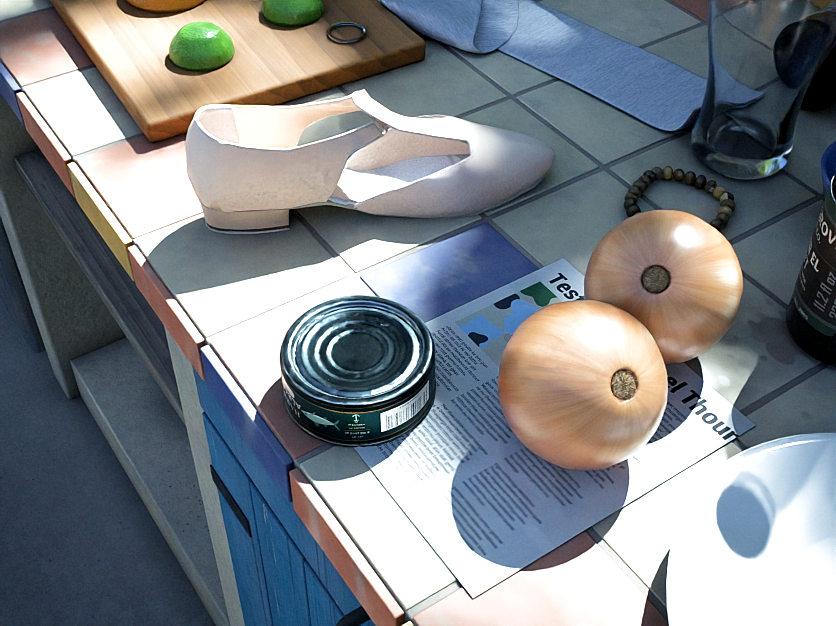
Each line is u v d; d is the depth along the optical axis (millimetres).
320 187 669
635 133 774
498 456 560
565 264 669
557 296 648
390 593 505
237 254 674
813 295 590
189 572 1486
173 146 756
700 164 748
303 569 777
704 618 474
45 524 1590
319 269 665
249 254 674
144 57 807
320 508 539
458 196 688
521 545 521
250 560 933
